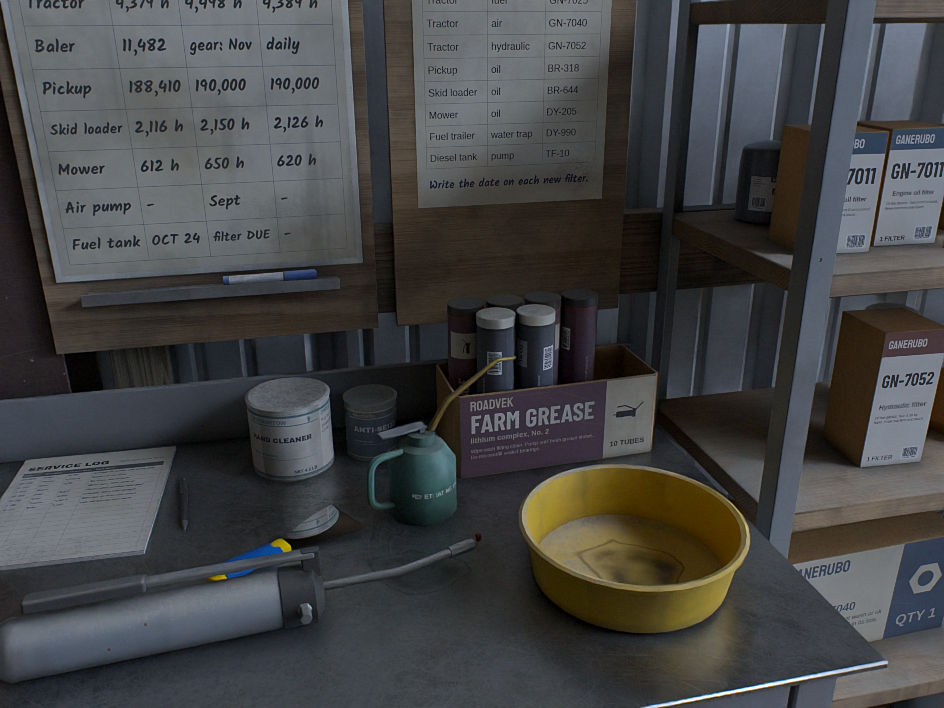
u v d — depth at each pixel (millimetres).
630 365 1285
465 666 824
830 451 1283
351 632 873
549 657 835
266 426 1142
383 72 1371
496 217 1284
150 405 1246
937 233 1196
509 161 1257
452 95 1202
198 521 1075
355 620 891
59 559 988
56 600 797
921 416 1218
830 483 1192
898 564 1342
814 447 1296
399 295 1294
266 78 1134
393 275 1292
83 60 1076
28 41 1055
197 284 1217
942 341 1175
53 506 1100
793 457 1078
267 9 1104
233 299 1237
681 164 1322
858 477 1208
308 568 870
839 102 912
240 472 1196
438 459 1044
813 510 1126
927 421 1223
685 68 1234
